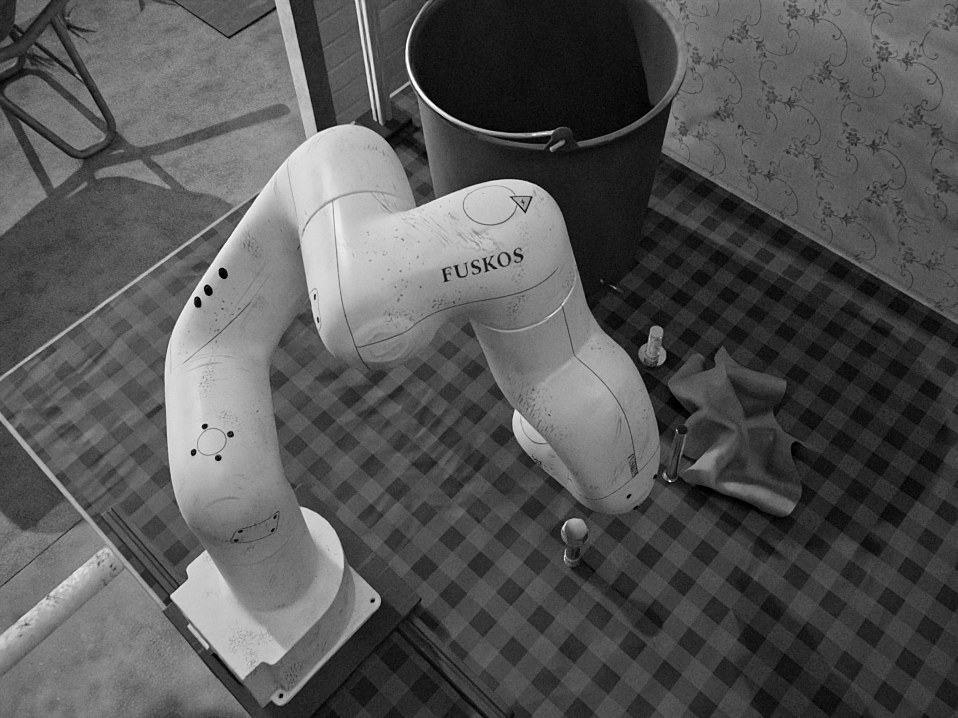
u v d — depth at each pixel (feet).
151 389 3.443
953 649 2.803
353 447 3.274
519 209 1.751
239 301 2.226
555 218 1.782
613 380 1.994
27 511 6.498
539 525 3.080
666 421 3.295
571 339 1.973
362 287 1.724
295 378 3.452
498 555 3.023
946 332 3.480
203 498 2.082
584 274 3.421
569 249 1.849
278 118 8.811
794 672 2.779
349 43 5.657
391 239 1.756
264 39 9.525
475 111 3.743
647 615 2.893
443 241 1.730
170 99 9.022
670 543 3.028
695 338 3.500
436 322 1.819
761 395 3.125
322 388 3.422
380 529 3.089
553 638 2.861
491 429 3.298
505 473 3.195
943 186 3.212
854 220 3.575
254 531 2.203
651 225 3.838
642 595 2.931
